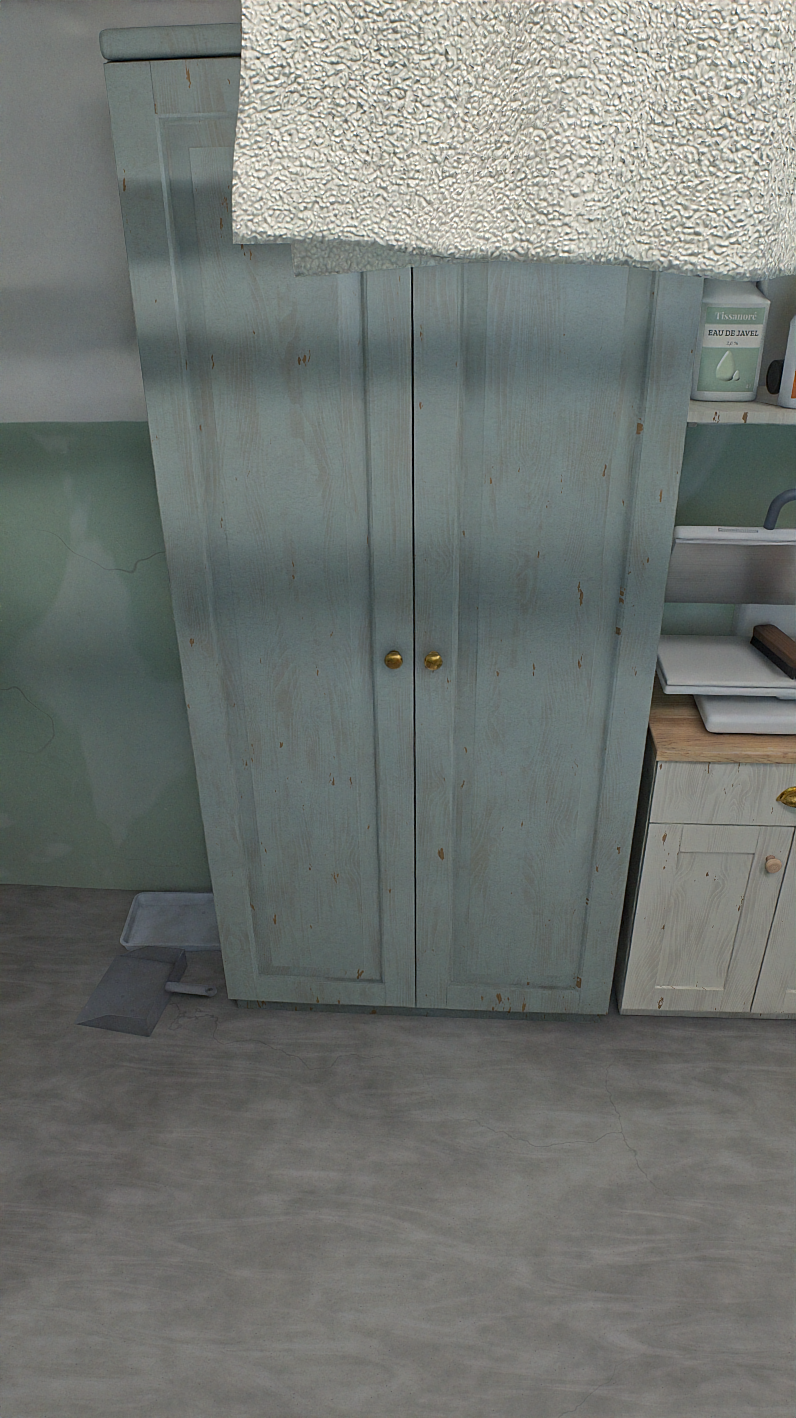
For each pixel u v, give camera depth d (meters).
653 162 0.429
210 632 1.838
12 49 1.767
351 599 1.787
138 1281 1.810
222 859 2.113
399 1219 1.918
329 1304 1.772
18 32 1.753
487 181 0.442
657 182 0.432
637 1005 2.277
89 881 2.785
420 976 2.248
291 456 1.659
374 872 2.112
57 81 1.790
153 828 2.674
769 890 2.081
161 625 2.358
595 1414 1.601
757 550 1.850
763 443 2.043
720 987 2.243
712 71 0.405
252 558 1.758
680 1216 1.910
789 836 2.007
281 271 1.511
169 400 1.623
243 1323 1.743
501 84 0.427
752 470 2.074
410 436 1.627
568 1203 1.941
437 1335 1.721
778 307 1.907
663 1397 1.621
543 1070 2.228
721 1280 1.795
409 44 0.427
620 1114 2.120
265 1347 1.706
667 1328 1.722
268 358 1.580
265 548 1.747
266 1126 2.108
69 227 1.919
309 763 1.973
